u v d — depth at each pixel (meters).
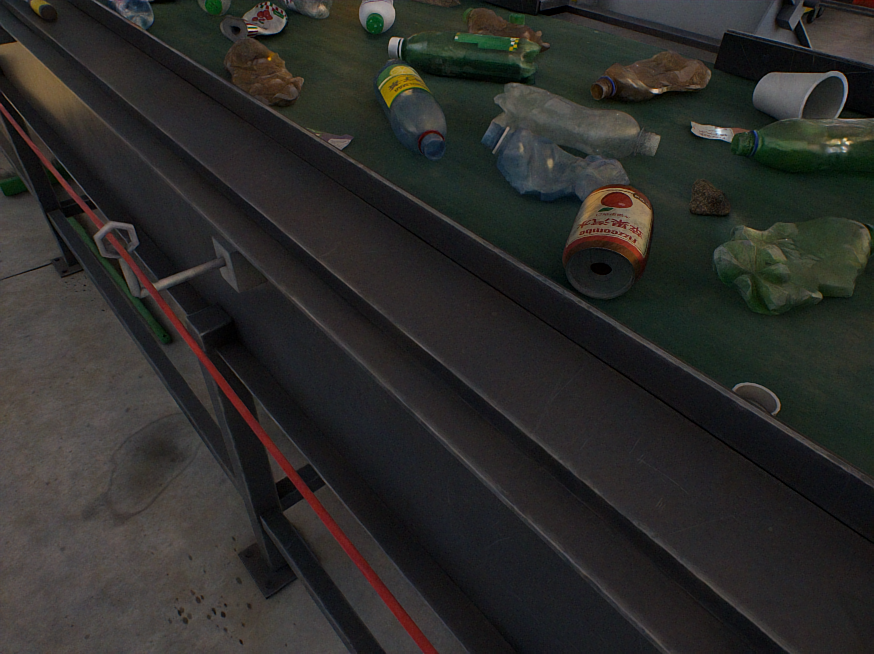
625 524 0.341
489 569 0.511
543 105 0.881
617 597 0.322
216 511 1.327
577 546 0.343
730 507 0.344
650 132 0.815
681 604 0.319
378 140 0.778
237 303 0.775
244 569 1.229
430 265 0.518
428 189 0.682
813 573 0.315
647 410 0.398
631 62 1.038
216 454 1.187
